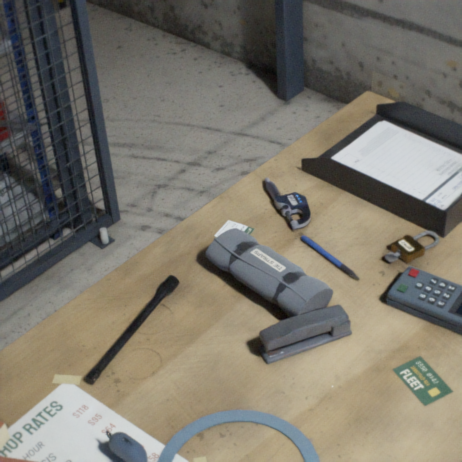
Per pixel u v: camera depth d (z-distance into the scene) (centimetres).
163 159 351.9
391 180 175.3
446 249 160.3
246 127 365.5
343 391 137.3
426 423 131.6
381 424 132.1
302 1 357.6
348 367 140.9
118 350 144.8
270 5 374.9
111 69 408.0
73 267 307.1
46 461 130.2
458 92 330.8
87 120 376.6
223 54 411.9
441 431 130.3
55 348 147.4
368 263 158.7
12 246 297.5
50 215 312.0
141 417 135.7
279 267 150.6
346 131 190.0
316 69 376.1
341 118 193.8
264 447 130.2
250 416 134.3
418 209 163.2
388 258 157.9
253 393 138.1
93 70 280.2
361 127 190.1
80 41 272.4
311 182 177.3
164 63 409.1
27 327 286.6
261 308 151.9
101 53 420.3
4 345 281.0
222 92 387.0
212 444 131.2
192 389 139.3
